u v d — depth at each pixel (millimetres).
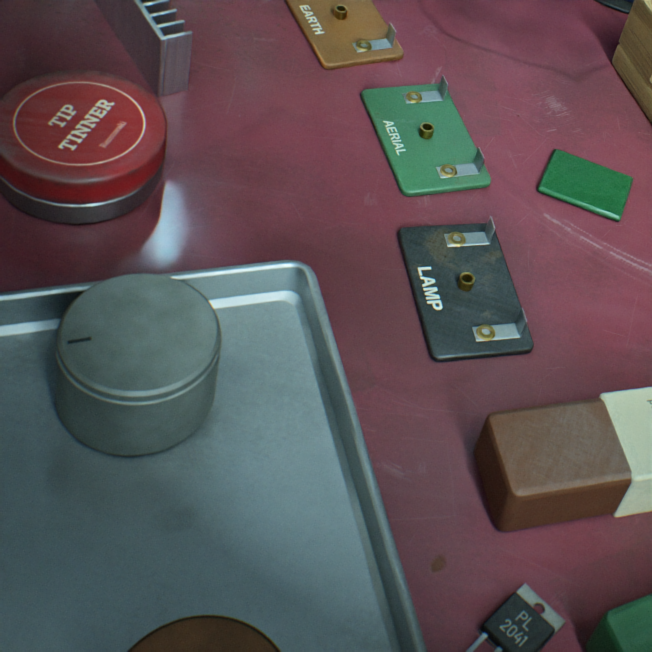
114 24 473
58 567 317
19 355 359
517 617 339
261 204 430
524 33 545
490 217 439
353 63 496
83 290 364
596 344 424
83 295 343
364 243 430
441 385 394
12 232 394
